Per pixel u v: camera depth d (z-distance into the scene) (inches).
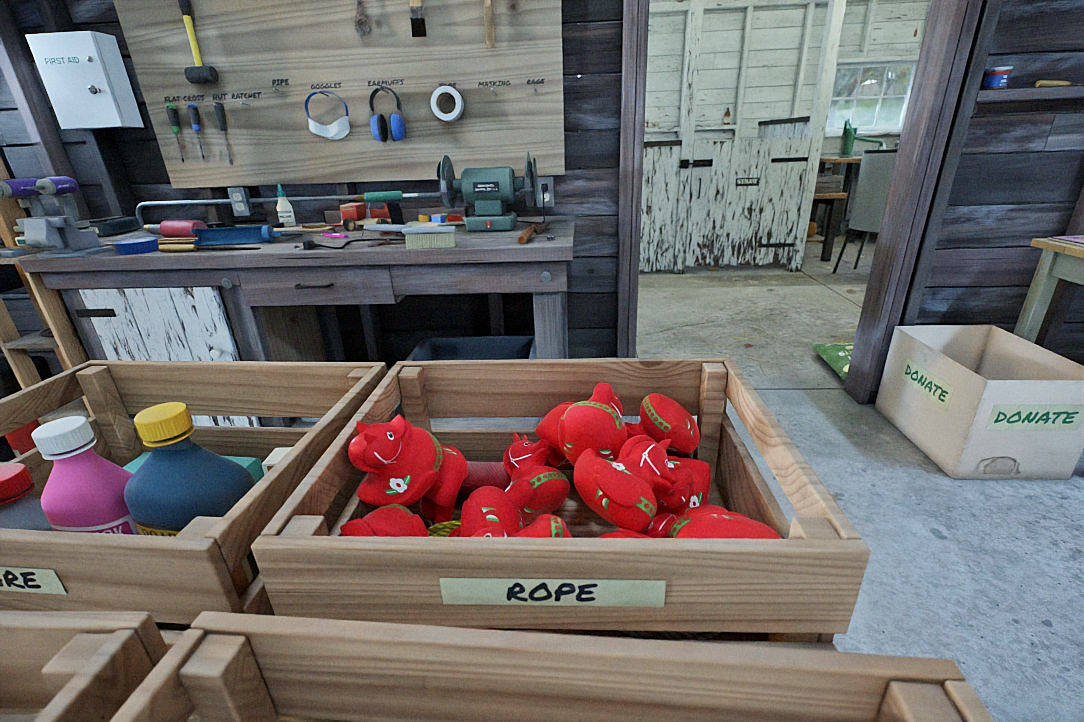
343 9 73.38
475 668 10.67
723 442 23.23
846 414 91.08
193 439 26.85
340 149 81.22
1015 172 80.27
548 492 20.55
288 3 73.52
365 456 17.60
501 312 93.20
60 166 87.42
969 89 72.93
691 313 145.56
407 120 78.84
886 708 9.63
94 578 14.13
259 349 70.02
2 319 70.86
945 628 51.57
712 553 12.60
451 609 13.84
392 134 76.39
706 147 169.57
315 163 82.34
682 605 13.36
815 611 13.22
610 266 90.58
